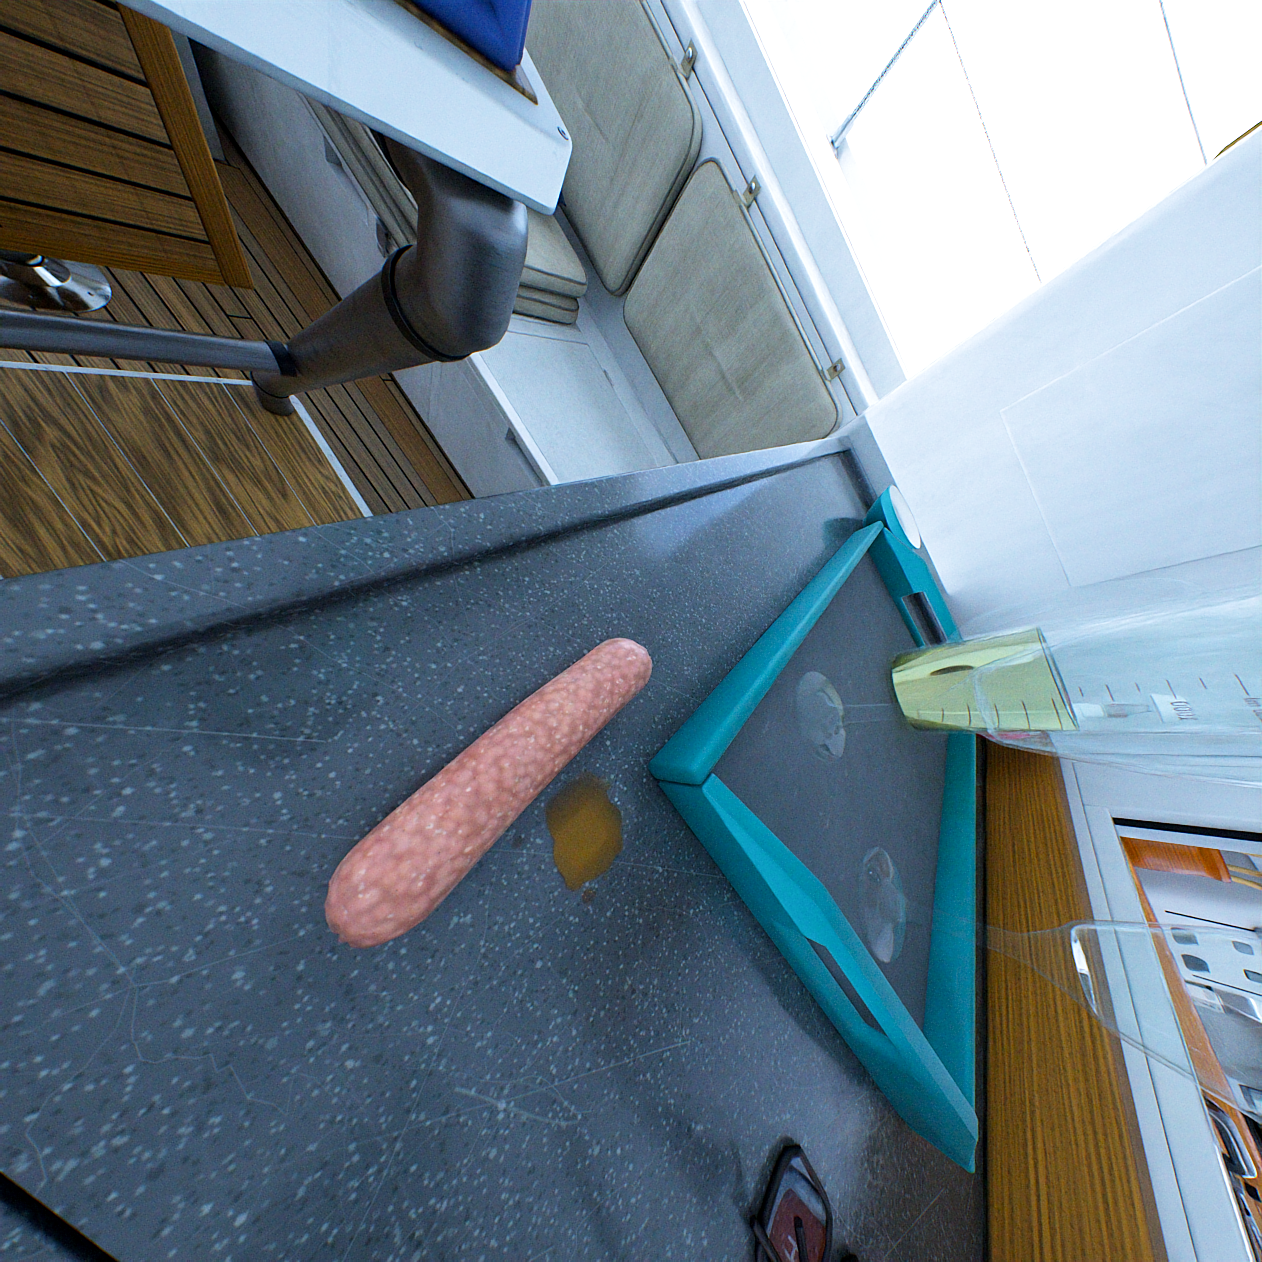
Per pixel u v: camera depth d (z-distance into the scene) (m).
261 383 0.615
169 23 0.088
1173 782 0.410
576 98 0.773
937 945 0.249
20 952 0.062
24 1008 0.061
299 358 0.396
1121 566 0.387
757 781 0.182
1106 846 0.389
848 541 0.369
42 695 0.070
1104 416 0.346
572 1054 0.109
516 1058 0.100
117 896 0.069
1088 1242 0.198
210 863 0.077
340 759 0.093
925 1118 0.170
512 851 0.113
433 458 1.044
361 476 0.916
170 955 0.071
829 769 0.228
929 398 0.420
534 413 0.818
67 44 0.351
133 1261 0.061
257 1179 0.070
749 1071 0.145
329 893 0.075
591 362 0.990
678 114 0.693
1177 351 0.306
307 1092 0.077
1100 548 0.390
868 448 0.480
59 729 0.070
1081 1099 0.237
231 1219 0.068
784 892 0.132
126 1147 0.063
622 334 1.036
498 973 0.102
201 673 0.083
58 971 0.064
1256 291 0.274
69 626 0.068
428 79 0.113
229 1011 0.073
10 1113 0.058
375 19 0.100
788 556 0.288
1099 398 0.342
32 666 0.065
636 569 0.178
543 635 0.138
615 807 0.138
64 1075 0.062
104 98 0.384
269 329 0.874
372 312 0.236
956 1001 0.221
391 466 0.967
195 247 0.509
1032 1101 0.246
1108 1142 0.220
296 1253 0.071
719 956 0.150
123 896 0.069
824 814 0.211
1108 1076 0.240
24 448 0.527
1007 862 0.380
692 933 0.145
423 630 0.113
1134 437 0.341
